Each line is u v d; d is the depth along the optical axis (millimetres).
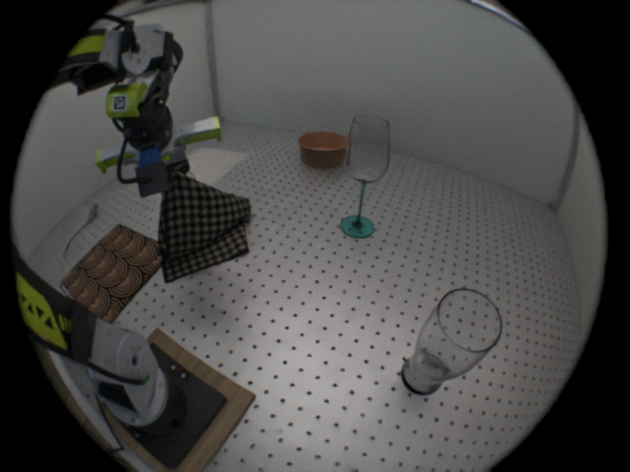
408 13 568
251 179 733
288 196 665
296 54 807
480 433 247
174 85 850
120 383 179
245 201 569
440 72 643
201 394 292
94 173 684
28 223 462
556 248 521
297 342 384
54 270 457
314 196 665
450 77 637
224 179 730
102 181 723
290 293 451
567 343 313
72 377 279
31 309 87
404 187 704
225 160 819
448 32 550
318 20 697
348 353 370
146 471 195
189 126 332
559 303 393
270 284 465
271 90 936
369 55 710
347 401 315
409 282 466
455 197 676
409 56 657
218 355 362
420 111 748
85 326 143
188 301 432
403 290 453
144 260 495
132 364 200
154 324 392
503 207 650
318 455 261
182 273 476
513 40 440
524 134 607
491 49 511
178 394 264
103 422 238
